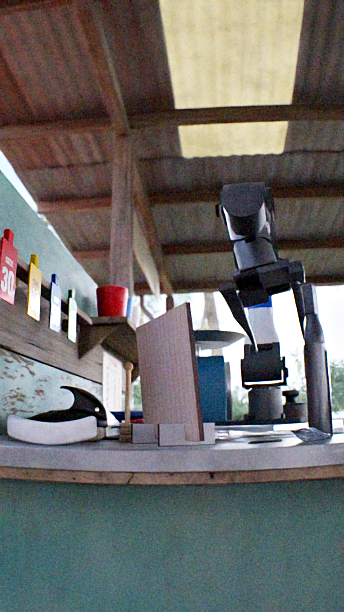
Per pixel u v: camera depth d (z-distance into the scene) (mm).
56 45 2147
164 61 2259
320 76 2300
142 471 419
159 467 418
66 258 1170
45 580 432
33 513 459
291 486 435
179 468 415
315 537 413
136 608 411
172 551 429
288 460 404
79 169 3152
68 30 2060
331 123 2655
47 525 453
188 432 488
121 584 422
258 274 689
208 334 1155
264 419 833
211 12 1962
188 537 432
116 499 454
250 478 404
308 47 2112
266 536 421
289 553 411
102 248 4353
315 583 396
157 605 410
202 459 415
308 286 552
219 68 2307
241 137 2833
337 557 402
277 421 809
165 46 2171
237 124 2723
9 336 806
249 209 683
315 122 2668
